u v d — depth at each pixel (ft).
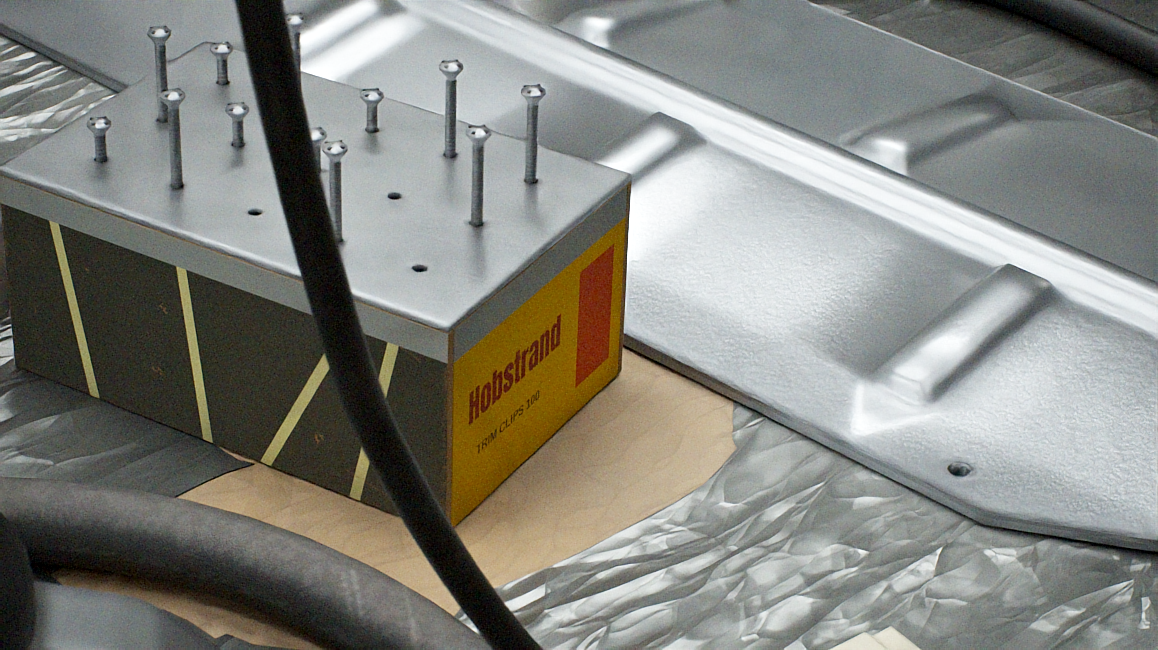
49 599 2.037
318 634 2.593
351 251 2.758
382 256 2.752
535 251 2.771
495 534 2.794
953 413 2.974
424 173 2.905
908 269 3.191
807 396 3.002
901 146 3.397
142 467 2.870
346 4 3.706
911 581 2.747
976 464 2.900
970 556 2.787
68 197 2.847
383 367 2.717
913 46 3.778
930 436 2.941
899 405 2.989
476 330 2.700
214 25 3.723
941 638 2.669
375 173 2.901
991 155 3.463
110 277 2.871
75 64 3.648
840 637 2.665
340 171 2.732
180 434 2.926
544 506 2.839
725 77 3.600
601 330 2.976
